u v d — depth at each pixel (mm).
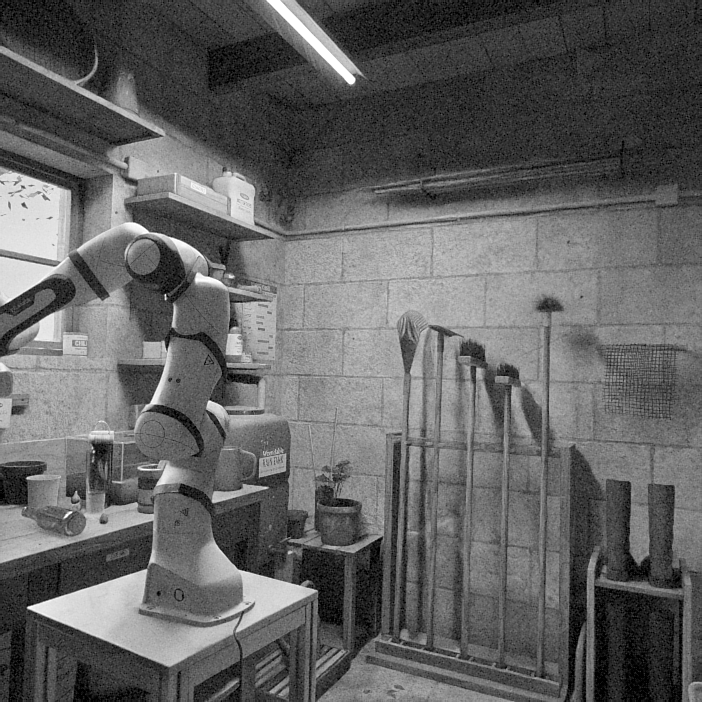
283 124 3234
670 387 2360
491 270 2794
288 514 2880
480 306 2810
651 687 2141
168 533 1114
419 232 2964
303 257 3260
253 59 2610
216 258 2782
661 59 2513
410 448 2933
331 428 3134
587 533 2556
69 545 1388
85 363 2135
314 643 1212
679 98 2476
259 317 3082
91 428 2159
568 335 2628
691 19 2410
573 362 2613
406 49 2354
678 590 2113
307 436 3197
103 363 2206
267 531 2466
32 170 2113
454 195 2892
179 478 1143
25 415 1929
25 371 1929
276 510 2523
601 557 2486
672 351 2444
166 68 2487
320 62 2250
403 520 2676
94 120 2022
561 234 2661
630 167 2475
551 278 2671
